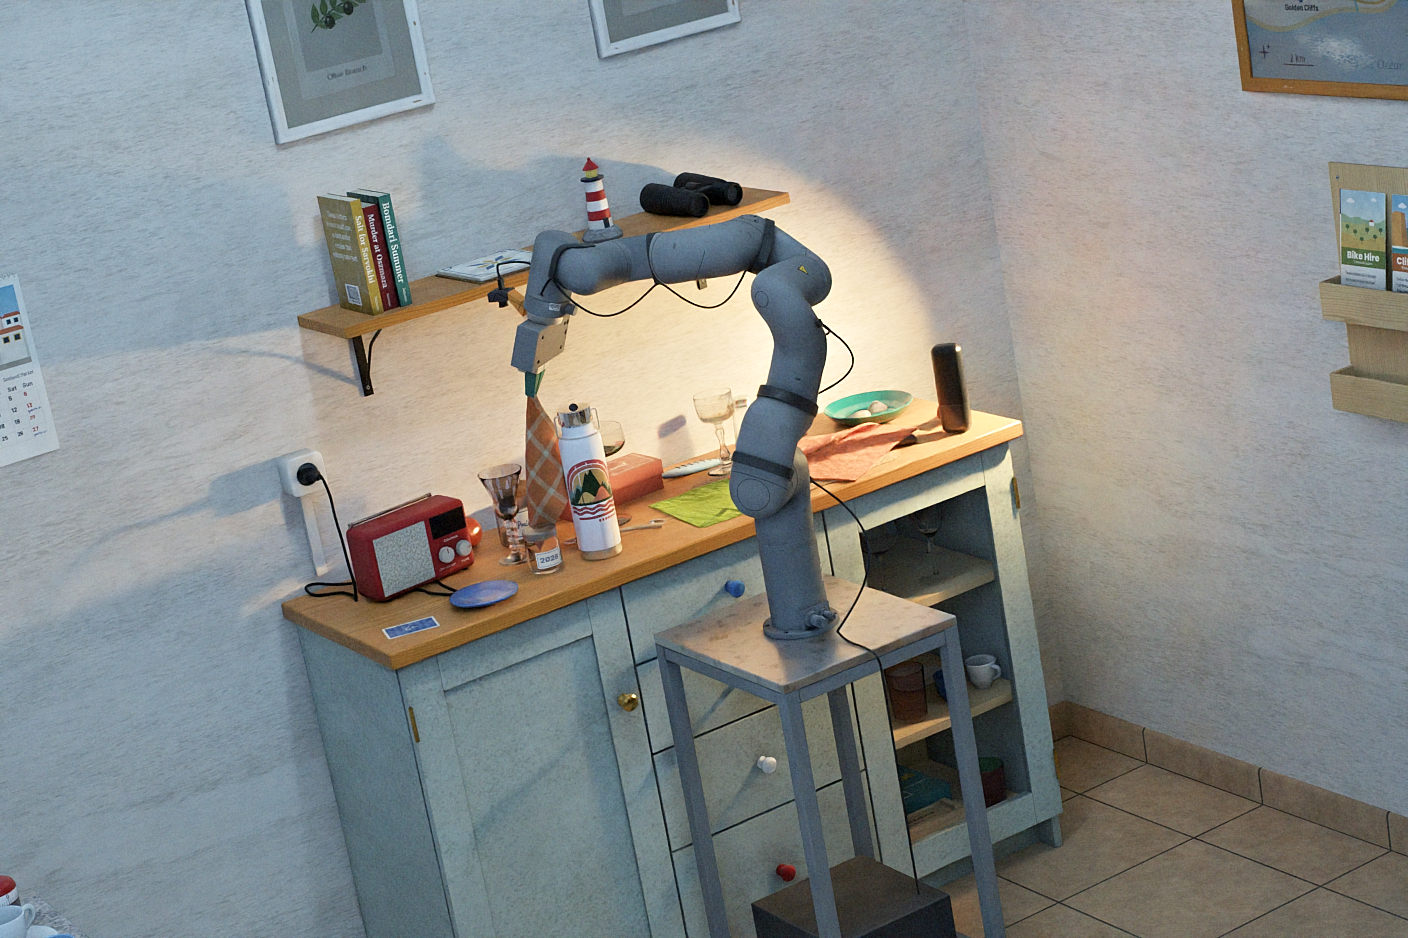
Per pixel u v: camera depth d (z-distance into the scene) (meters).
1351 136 4.703
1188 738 5.568
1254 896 5.065
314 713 4.966
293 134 4.762
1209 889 5.122
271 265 4.797
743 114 5.253
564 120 5.054
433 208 4.942
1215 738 5.495
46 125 4.554
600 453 4.759
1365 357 4.819
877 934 4.649
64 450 4.651
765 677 4.435
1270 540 5.182
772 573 4.569
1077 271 5.427
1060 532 5.724
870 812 5.117
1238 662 5.366
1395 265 4.668
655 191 5.082
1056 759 5.328
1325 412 4.956
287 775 4.956
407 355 4.958
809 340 4.419
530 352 4.671
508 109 4.992
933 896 4.721
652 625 4.808
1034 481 5.748
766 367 5.364
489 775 4.688
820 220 5.380
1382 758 5.100
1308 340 4.938
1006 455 5.162
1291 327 4.965
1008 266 5.607
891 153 5.444
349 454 4.927
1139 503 5.478
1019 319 5.628
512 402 5.084
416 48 4.860
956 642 4.558
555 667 4.725
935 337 5.566
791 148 5.320
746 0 5.219
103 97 4.597
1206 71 4.954
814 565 4.572
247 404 4.811
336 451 4.913
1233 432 5.180
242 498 4.832
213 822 4.894
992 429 5.120
